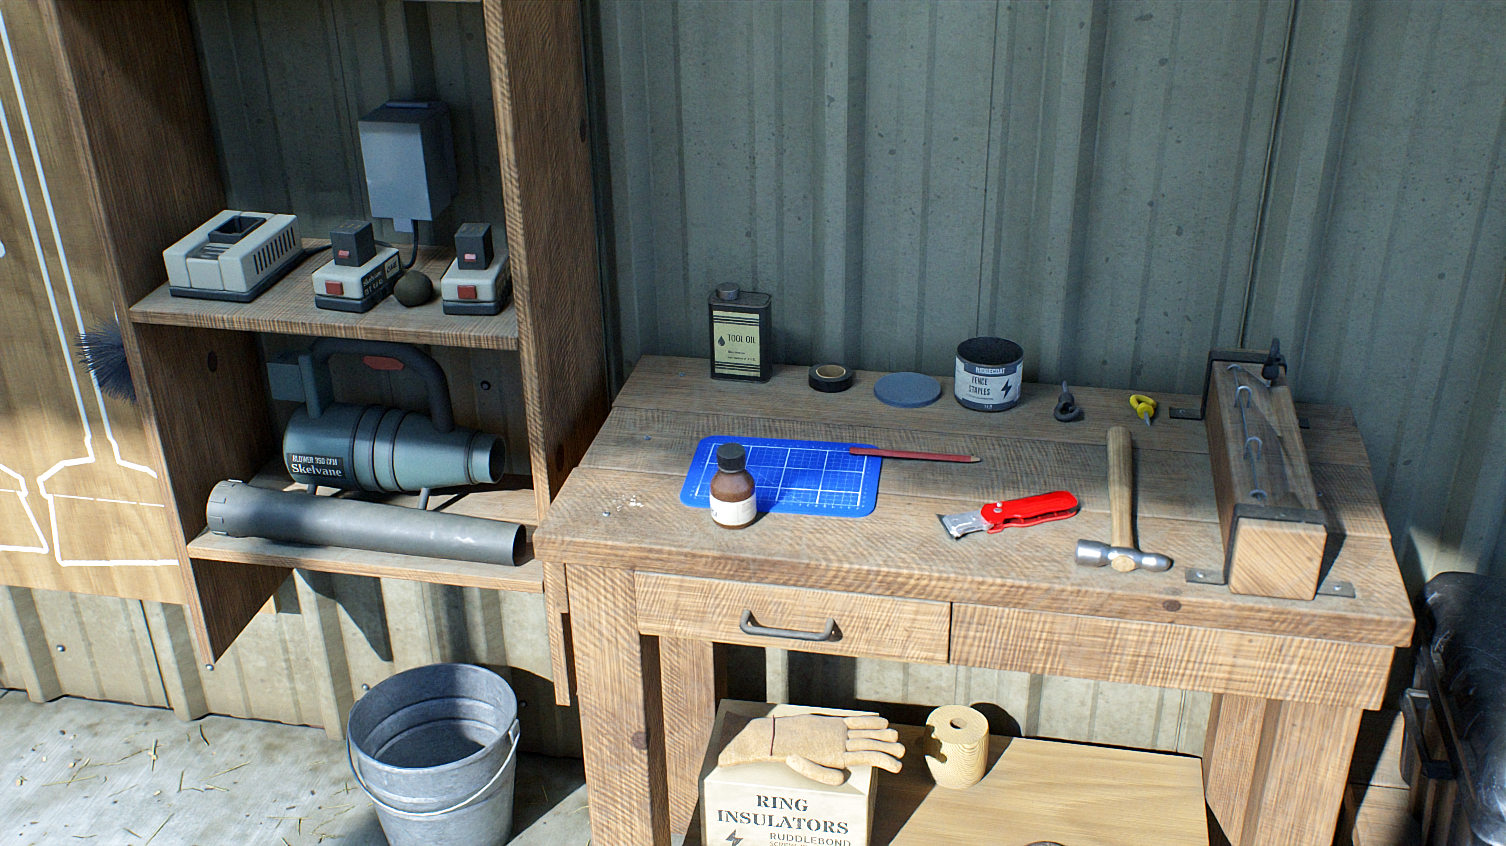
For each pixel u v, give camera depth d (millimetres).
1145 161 1930
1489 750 1655
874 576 1679
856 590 1694
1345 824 2267
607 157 2047
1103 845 2149
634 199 2072
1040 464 1874
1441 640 1856
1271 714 1746
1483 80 1804
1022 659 1698
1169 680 1674
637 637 1816
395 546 2095
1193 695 2322
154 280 2024
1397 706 2263
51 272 2287
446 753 2564
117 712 2784
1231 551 1612
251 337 2288
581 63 1972
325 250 2143
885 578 1678
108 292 2284
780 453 1899
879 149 1995
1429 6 1775
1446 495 2082
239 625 2323
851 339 2120
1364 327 1982
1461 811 1763
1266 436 1747
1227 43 1842
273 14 2063
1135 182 1946
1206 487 1819
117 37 1901
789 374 2106
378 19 2042
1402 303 1962
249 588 2344
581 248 2038
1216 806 2240
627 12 1951
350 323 1918
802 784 2053
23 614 2706
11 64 2124
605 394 2212
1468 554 2085
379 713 2462
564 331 1993
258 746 2695
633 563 1736
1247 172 1917
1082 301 2045
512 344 1882
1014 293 2058
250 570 2342
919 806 2224
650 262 2134
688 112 2017
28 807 2563
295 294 2003
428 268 2078
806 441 1926
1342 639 1603
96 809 2556
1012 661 1702
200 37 2071
